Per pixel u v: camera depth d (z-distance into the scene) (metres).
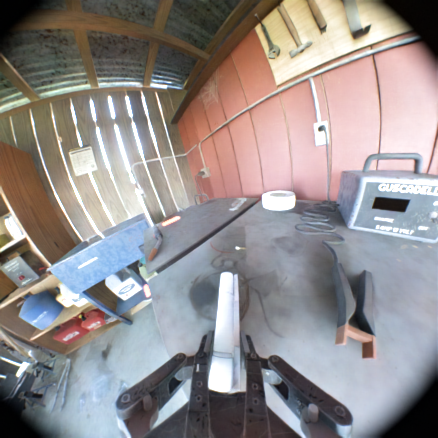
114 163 0.700
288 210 0.345
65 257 0.312
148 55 0.324
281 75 0.217
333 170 0.295
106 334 0.439
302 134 0.328
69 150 0.405
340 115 0.171
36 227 0.231
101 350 0.309
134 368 0.262
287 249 0.189
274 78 0.244
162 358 0.347
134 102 0.628
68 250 0.443
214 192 1.106
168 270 0.228
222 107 0.542
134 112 0.668
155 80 0.633
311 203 0.336
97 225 0.683
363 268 0.075
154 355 0.360
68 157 0.416
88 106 0.382
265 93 0.326
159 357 0.351
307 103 0.235
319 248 0.154
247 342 0.064
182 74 0.670
